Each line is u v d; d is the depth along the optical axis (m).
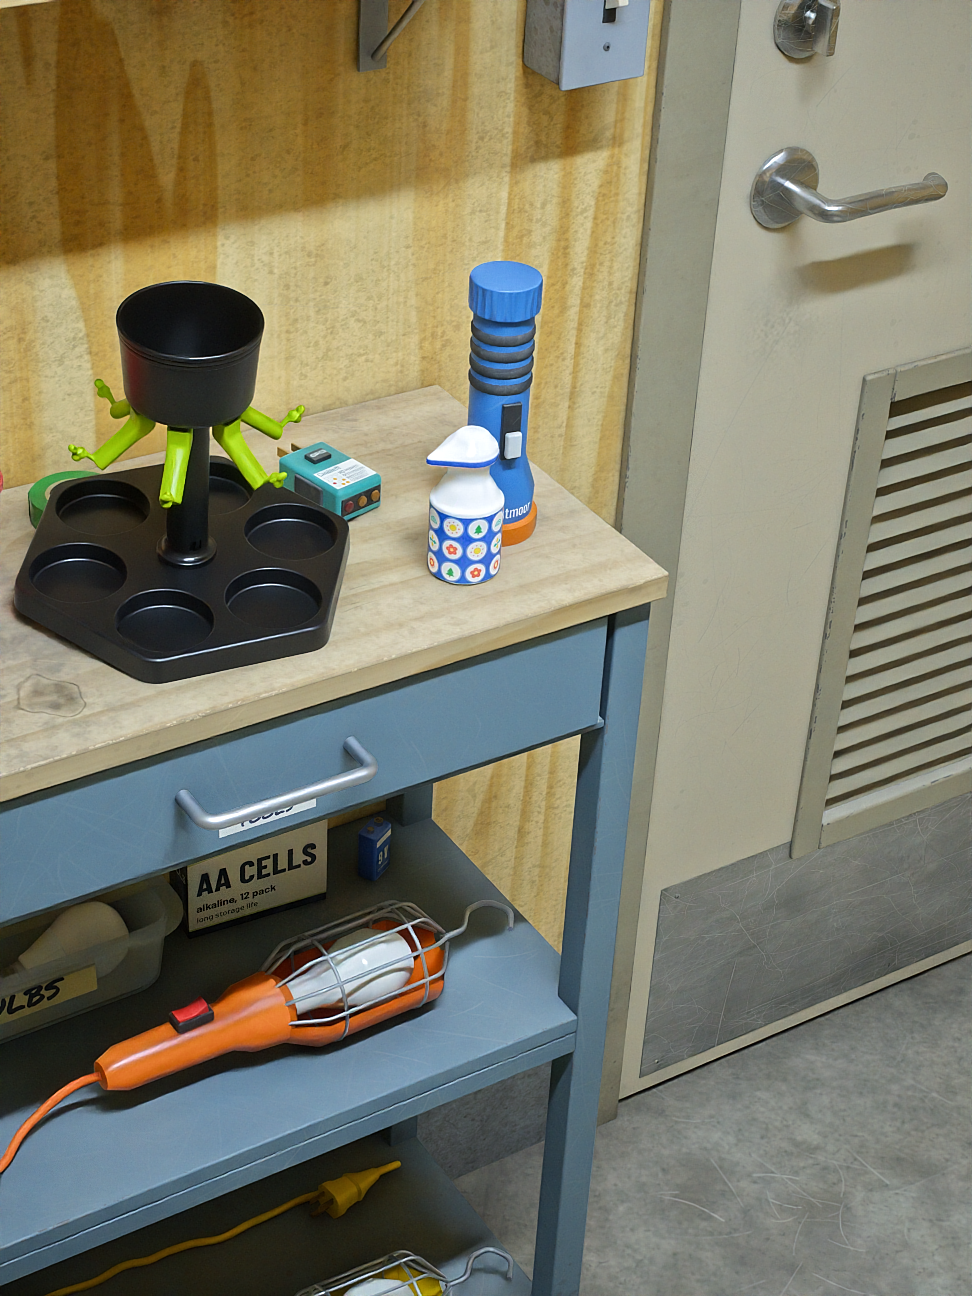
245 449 1.481
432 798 2.026
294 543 1.601
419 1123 2.292
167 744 1.458
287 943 1.792
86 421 1.684
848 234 2.001
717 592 2.141
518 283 1.550
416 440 1.760
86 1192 1.667
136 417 1.472
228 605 1.544
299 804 1.553
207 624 1.527
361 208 1.718
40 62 1.527
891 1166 2.413
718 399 2.017
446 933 1.849
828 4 1.822
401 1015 1.831
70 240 1.604
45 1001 1.775
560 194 1.810
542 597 1.591
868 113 1.943
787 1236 2.329
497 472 1.617
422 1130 2.300
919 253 2.059
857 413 2.120
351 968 1.781
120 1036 1.797
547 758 2.128
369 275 1.752
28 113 1.540
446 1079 1.792
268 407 1.763
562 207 1.818
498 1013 1.839
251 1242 2.132
